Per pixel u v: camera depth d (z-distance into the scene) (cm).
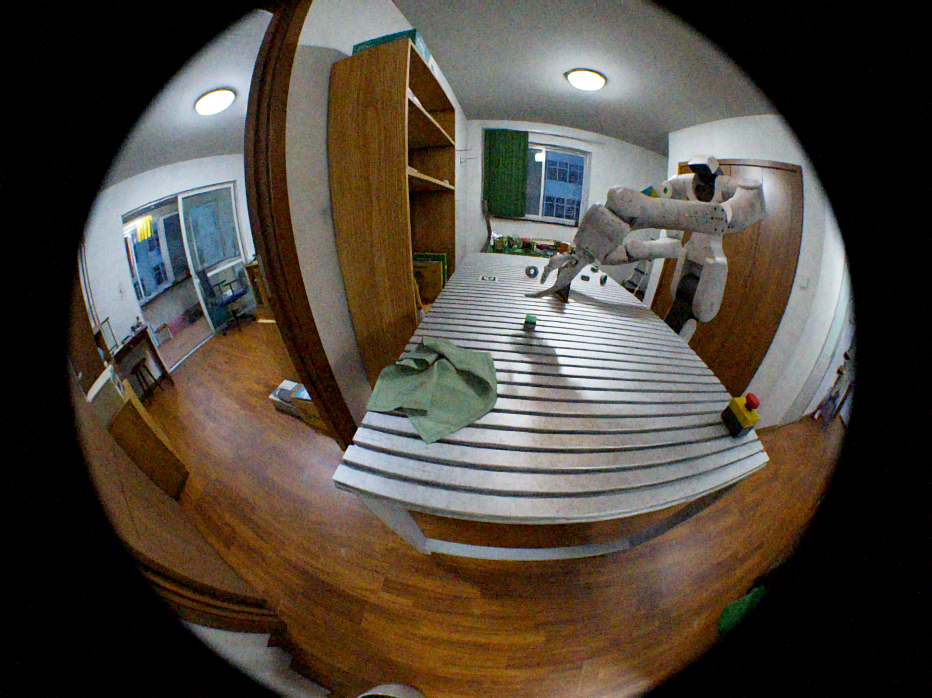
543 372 42.3
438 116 92.8
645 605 32.0
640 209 34.8
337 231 70.6
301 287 60.9
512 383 40.4
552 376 41.2
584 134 224.3
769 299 62.7
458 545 57.2
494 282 87.5
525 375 41.6
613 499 20.9
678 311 67.7
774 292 56.6
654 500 19.1
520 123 237.2
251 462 89.0
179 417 95.4
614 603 39.1
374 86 39.7
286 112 30.7
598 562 57.8
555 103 161.5
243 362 166.9
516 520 21.4
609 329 57.2
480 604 50.0
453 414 33.9
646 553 53.7
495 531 76.8
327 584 49.3
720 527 44.0
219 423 104.8
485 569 62.8
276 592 37.1
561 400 36.7
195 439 86.6
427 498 22.9
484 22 47.2
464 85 144.6
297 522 69.6
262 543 54.5
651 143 177.4
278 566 48.4
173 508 33.6
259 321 117.0
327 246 70.6
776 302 55.7
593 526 72.7
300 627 27.2
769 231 48.7
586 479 23.9
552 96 146.5
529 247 161.4
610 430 30.1
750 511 37.5
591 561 59.0
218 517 53.9
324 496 84.1
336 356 85.3
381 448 28.8
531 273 95.1
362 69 35.0
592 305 71.4
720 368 118.5
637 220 37.3
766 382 64.7
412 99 46.4
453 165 110.0
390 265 75.2
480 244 358.4
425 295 146.9
